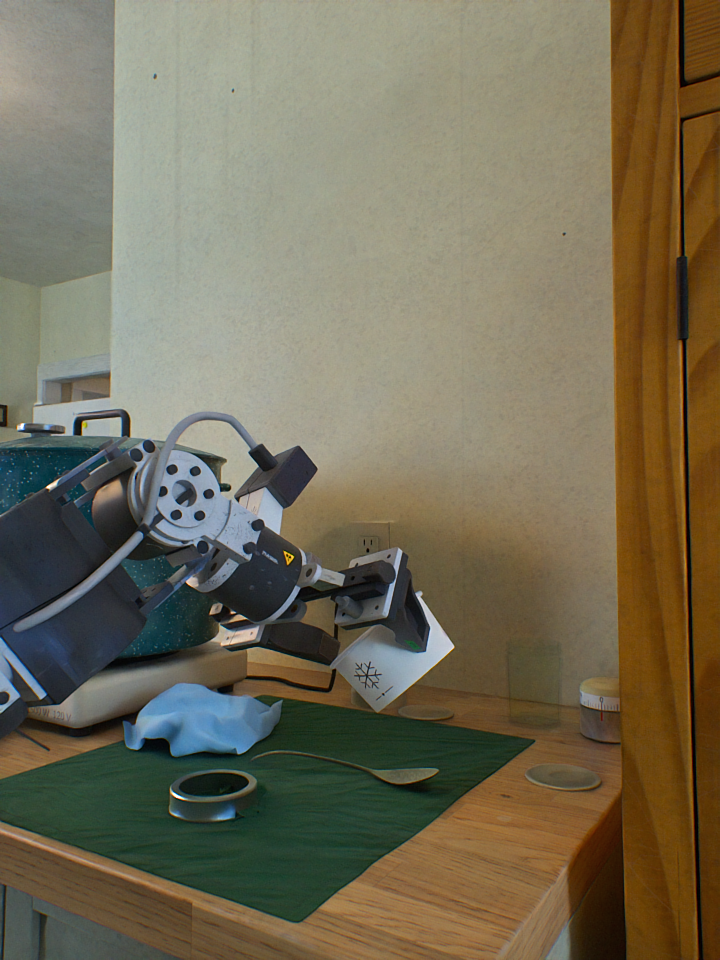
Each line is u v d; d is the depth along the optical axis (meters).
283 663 1.228
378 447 1.150
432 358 1.108
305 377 1.230
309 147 1.246
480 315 1.070
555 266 1.016
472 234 1.083
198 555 0.429
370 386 1.163
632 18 0.533
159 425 1.405
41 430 0.938
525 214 1.042
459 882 0.512
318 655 0.555
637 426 0.518
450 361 1.092
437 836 0.584
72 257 4.893
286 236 1.264
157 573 0.910
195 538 0.420
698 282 0.502
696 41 0.511
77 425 1.060
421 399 1.115
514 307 1.044
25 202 4.036
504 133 1.064
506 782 0.700
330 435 1.198
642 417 0.516
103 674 0.867
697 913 0.489
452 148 1.106
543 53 1.039
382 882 0.512
